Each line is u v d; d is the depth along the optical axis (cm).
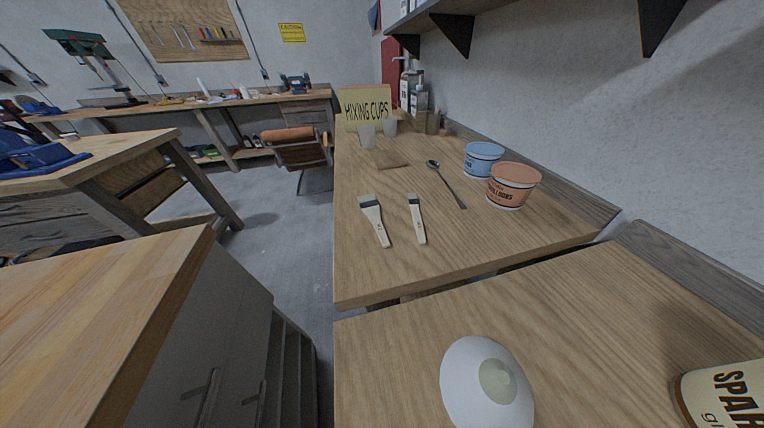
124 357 21.2
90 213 78.6
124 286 28.4
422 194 53.0
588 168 43.0
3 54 179.4
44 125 180.1
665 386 20.9
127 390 20.5
